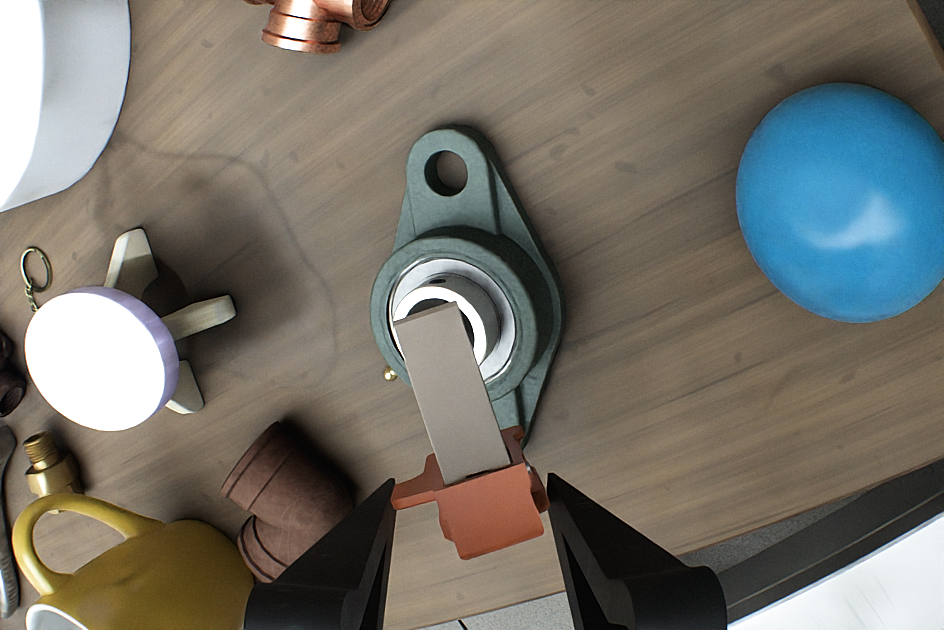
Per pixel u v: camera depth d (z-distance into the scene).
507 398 0.295
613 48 0.248
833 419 0.264
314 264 0.318
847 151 0.183
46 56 0.269
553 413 0.303
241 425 0.364
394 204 0.296
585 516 0.195
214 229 0.330
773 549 0.364
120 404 0.308
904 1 0.209
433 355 0.197
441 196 0.276
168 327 0.322
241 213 0.322
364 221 0.303
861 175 0.181
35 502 0.328
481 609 0.352
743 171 0.213
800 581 0.319
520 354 0.271
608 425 0.297
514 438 0.230
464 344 0.198
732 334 0.268
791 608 0.316
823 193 0.188
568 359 0.293
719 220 0.256
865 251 0.185
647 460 0.296
